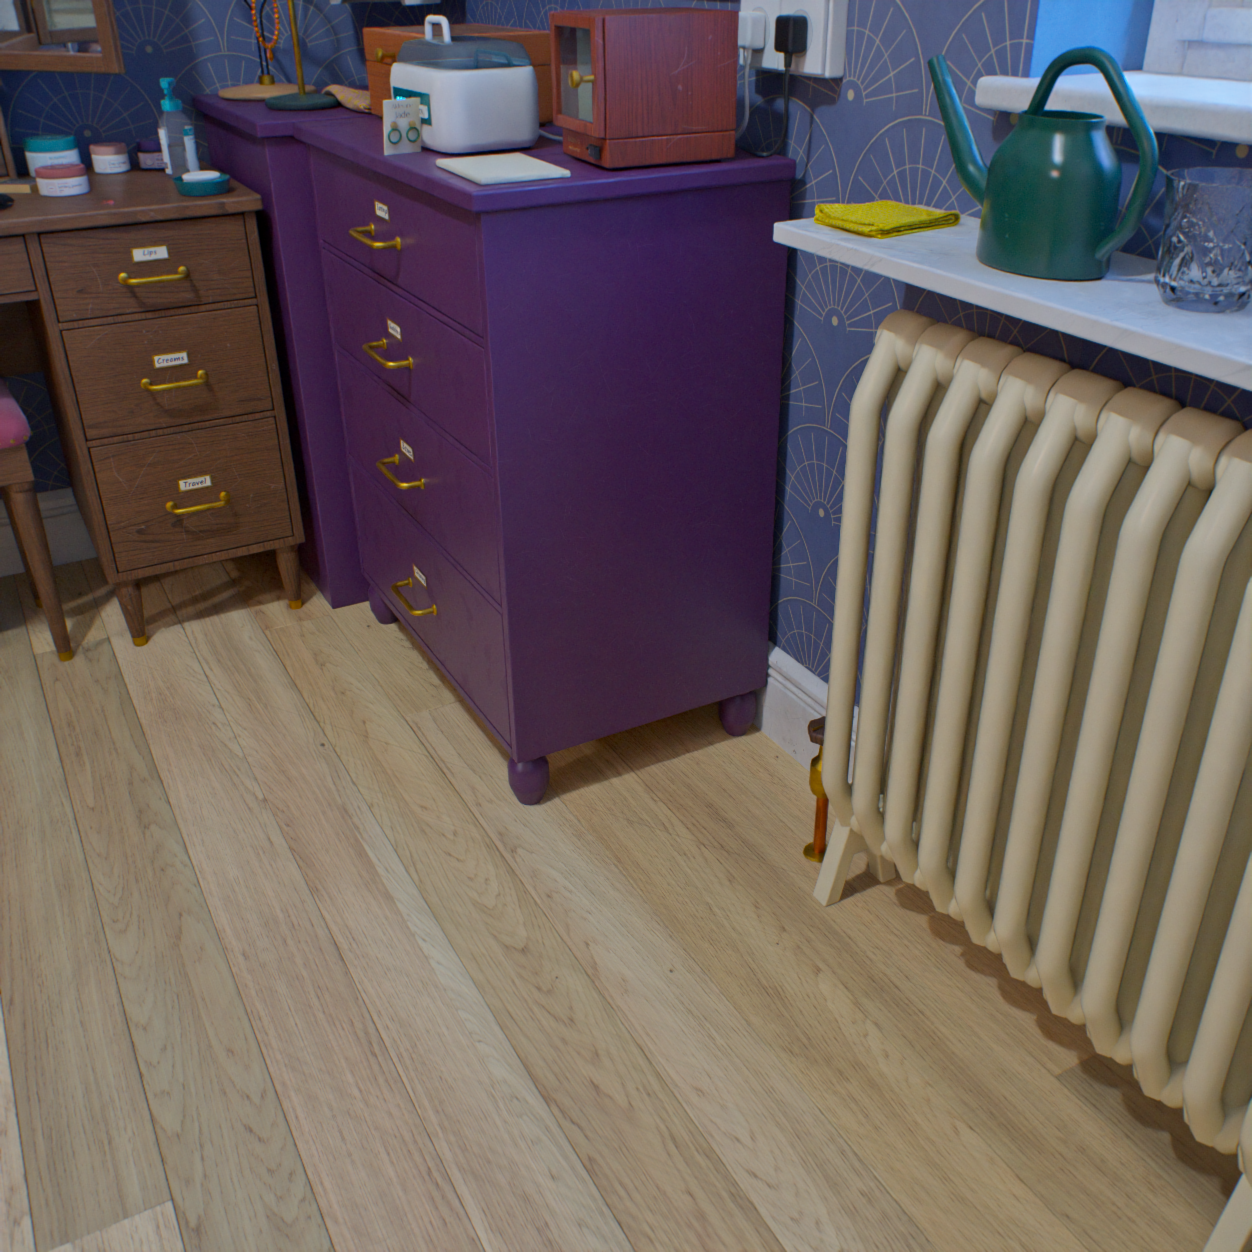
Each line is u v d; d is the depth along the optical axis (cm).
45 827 176.1
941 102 115.9
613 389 154.7
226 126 213.2
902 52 135.1
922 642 128.6
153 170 219.7
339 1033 142.1
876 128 141.7
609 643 171.7
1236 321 94.7
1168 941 107.5
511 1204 122.6
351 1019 144.0
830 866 158.5
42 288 188.0
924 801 142.4
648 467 162.3
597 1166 126.3
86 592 240.5
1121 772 114.5
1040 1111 131.6
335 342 203.6
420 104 157.2
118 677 212.2
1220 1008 104.2
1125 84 99.1
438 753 191.2
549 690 170.0
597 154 144.2
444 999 146.5
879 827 147.8
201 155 233.8
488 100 154.6
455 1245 118.8
